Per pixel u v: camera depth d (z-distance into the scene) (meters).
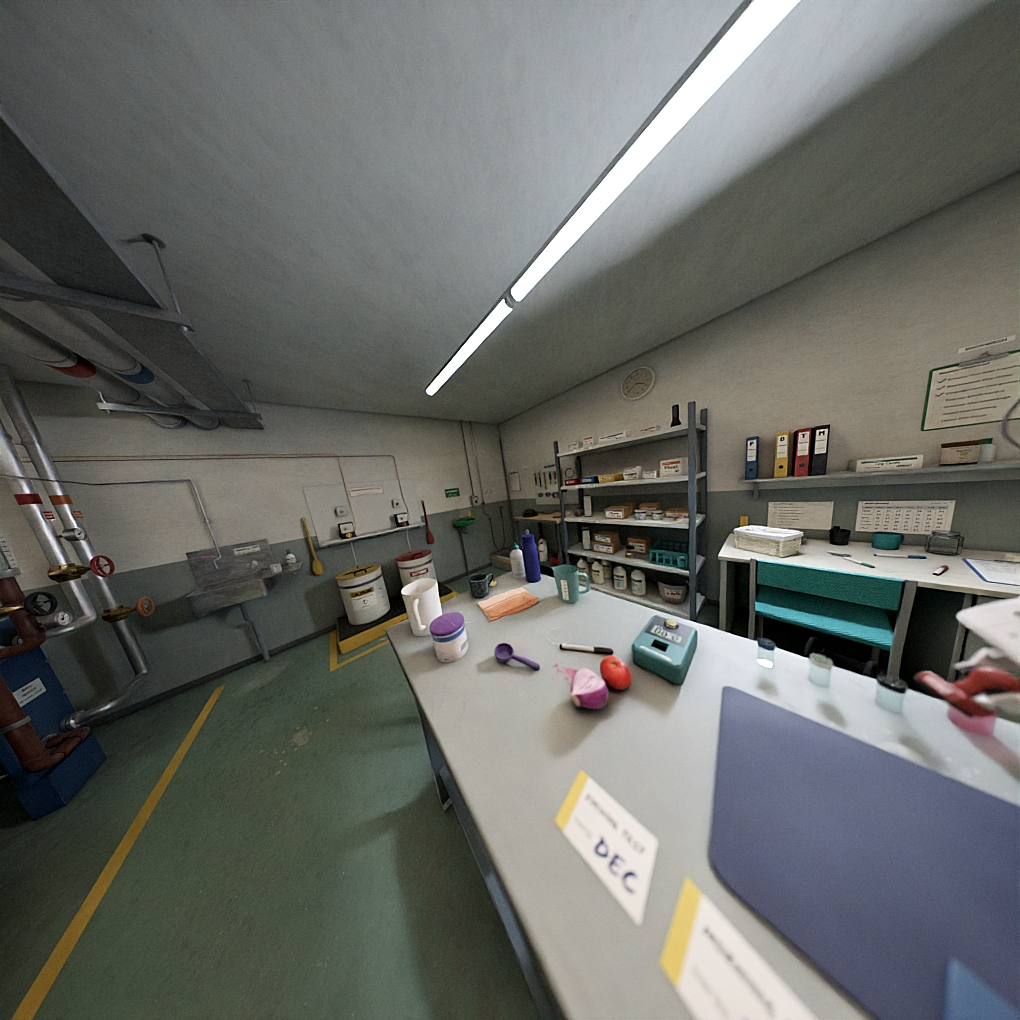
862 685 0.426
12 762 0.987
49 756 0.968
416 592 0.819
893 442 1.180
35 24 0.417
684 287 1.249
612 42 0.507
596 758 0.368
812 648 1.402
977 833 0.255
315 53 0.477
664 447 1.951
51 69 0.459
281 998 0.588
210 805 1.007
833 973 0.197
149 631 1.614
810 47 0.545
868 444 1.234
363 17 0.447
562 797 0.328
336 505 2.274
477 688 0.524
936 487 1.122
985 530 1.058
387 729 1.240
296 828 0.899
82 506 1.442
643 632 0.566
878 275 1.119
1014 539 1.016
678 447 1.877
